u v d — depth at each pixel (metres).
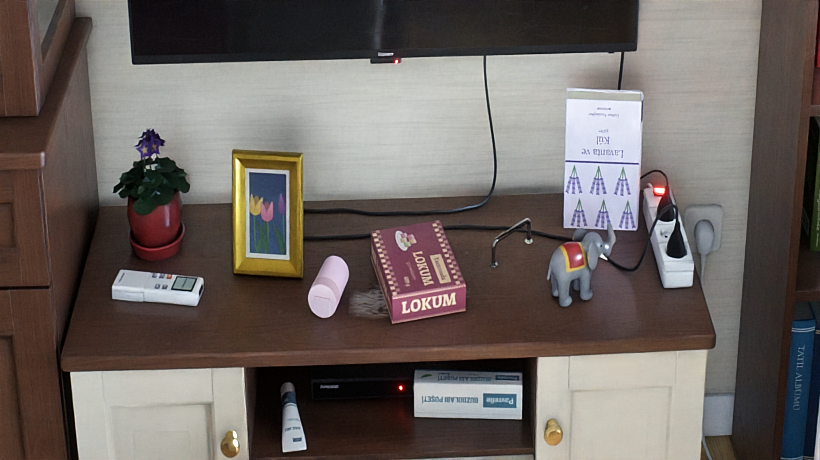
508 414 2.710
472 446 2.654
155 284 2.646
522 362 2.853
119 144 2.921
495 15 2.786
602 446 2.639
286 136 2.937
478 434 2.681
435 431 2.687
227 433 2.580
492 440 2.667
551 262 2.624
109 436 2.573
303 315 2.615
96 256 2.756
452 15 2.781
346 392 2.746
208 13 2.751
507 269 2.733
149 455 2.589
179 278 2.660
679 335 2.572
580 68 2.932
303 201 2.919
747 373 3.047
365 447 2.650
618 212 2.829
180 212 2.756
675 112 2.973
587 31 2.807
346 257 2.762
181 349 2.531
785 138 2.737
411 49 2.797
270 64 2.889
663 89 2.956
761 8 2.917
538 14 2.791
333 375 2.745
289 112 2.922
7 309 2.501
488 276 2.715
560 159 2.989
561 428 2.595
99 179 2.941
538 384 2.590
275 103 2.915
